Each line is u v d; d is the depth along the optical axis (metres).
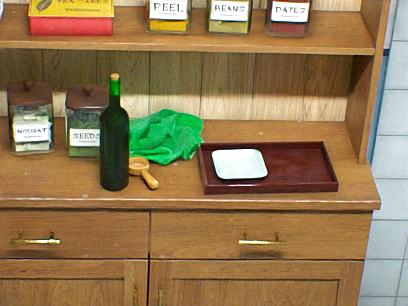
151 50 2.581
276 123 2.947
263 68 2.870
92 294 2.795
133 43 2.569
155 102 2.909
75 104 2.665
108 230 2.673
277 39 2.626
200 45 2.581
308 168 2.751
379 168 3.081
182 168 2.734
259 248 2.732
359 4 2.782
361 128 2.756
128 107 2.912
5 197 2.587
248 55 2.845
